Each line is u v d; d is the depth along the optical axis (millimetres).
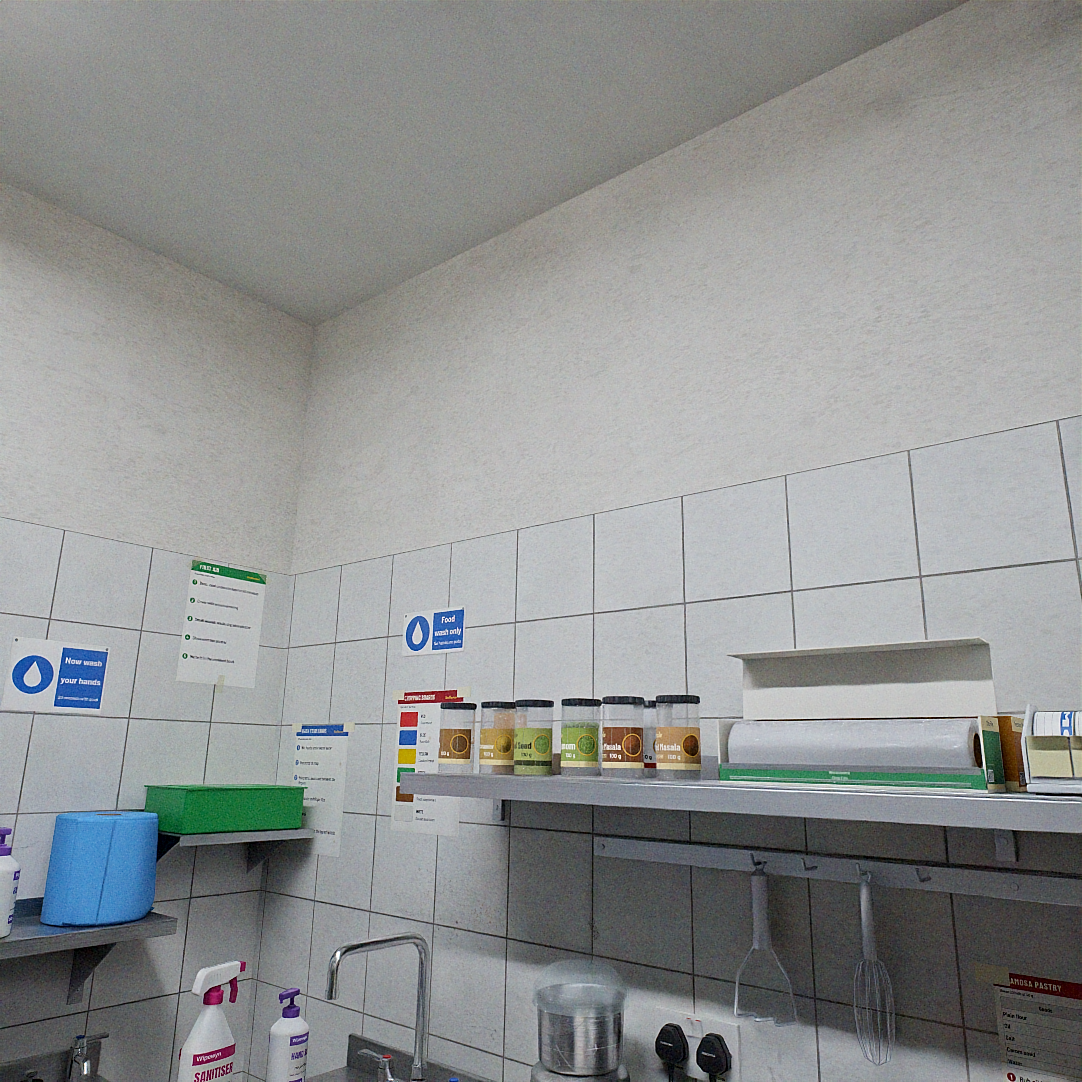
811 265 1489
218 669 2118
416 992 1721
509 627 1766
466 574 1880
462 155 1786
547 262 1925
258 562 2251
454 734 1533
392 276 2242
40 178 1884
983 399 1258
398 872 1823
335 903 1930
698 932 1367
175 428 2126
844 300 1435
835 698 1160
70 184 1902
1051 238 1244
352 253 2143
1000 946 1102
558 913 1544
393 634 1996
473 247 2107
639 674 1539
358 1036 1780
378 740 1952
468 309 2070
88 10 1454
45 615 1831
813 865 1269
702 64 1541
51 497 1877
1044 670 1135
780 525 1423
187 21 1472
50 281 1944
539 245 1954
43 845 1763
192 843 1776
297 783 2109
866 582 1311
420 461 2066
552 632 1689
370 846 1896
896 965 1175
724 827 1376
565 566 1703
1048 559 1159
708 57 1526
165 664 2017
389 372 2224
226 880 2054
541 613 1718
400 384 2183
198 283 2237
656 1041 1340
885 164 1439
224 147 1777
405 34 1490
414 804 1834
